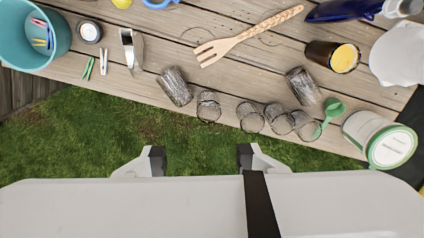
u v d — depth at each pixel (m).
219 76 0.632
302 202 0.092
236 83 0.641
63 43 0.532
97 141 1.634
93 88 0.640
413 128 0.824
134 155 1.687
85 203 0.094
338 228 0.080
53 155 1.678
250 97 0.659
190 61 0.614
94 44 0.590
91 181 0.108
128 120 1.547
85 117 1.555
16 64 0.512
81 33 0.541
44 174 1.731
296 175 0.109
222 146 1.670
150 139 1.635
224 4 0.558
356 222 0.082
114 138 1.627
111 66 0.616
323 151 1.707
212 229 0.082
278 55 0.612
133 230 0.082
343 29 0.586
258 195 0.090
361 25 0.582
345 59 0.483
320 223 0.082
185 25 0.577
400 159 0.580
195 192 0.099
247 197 0.088
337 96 0.663
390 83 0.641
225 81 0.638
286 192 0.098
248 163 0.146
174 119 1.551
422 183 0.729
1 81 0.841
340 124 0.701
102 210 0.090
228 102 0.665
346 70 0.492
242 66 0.622
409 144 0.562
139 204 0.093
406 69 0.518
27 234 0.080
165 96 0.654
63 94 1.484
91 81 0.631
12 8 0.496
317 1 0.558
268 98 0.661
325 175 0.108
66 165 1.678
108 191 0.101
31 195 0.098
